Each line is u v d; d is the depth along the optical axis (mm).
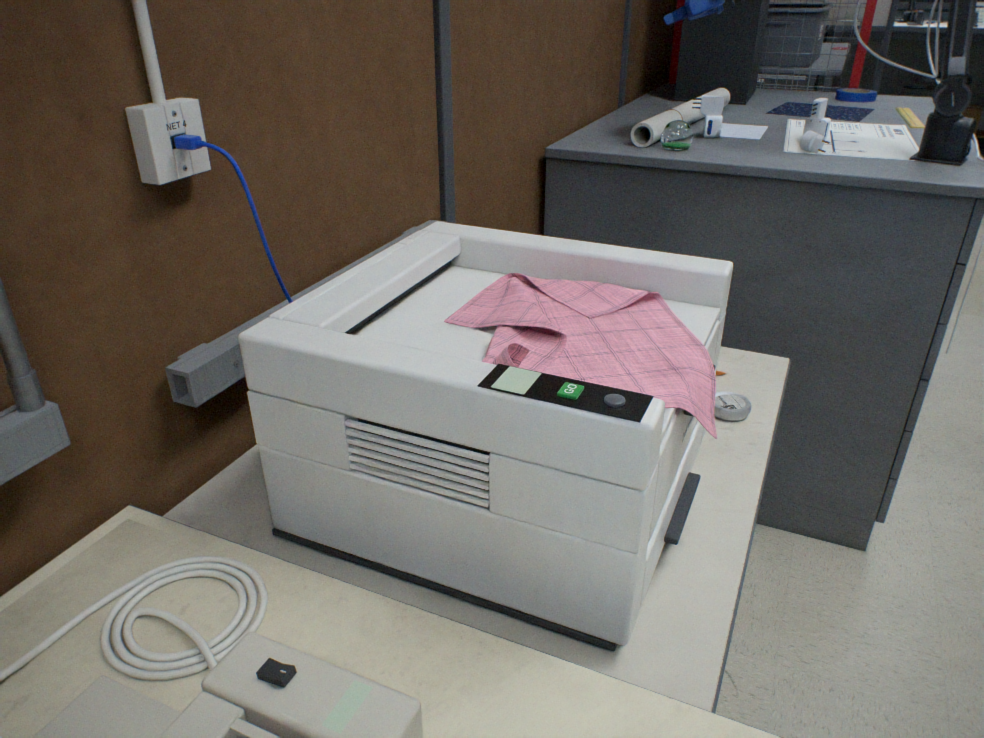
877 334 1544
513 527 626
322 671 485
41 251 642
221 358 805
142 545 713
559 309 807
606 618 628
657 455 573
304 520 743
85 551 706
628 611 615
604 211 1673
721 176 1535
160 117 698
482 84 1349
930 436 2214
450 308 813
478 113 1357
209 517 811
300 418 678
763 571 1718
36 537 693
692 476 814
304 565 745
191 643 608
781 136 1757
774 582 1687
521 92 1516
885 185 1407
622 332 755
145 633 618
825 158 1549
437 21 1154
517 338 732
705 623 678
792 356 1640
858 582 1686
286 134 897
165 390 802
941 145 1497
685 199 1586
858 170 1455
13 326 593
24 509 676
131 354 751
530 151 1624
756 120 1946
